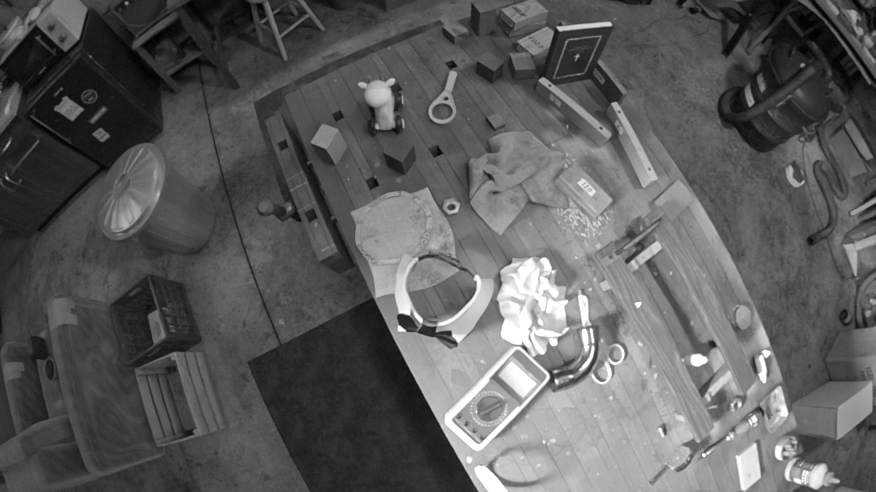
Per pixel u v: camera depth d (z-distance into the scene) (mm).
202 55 2065
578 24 633
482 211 725
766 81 1349
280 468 1405
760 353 620
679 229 707
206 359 1545
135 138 1768
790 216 1571
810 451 1193
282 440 1440
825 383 1290
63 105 1228
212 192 1769
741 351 581
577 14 1978
